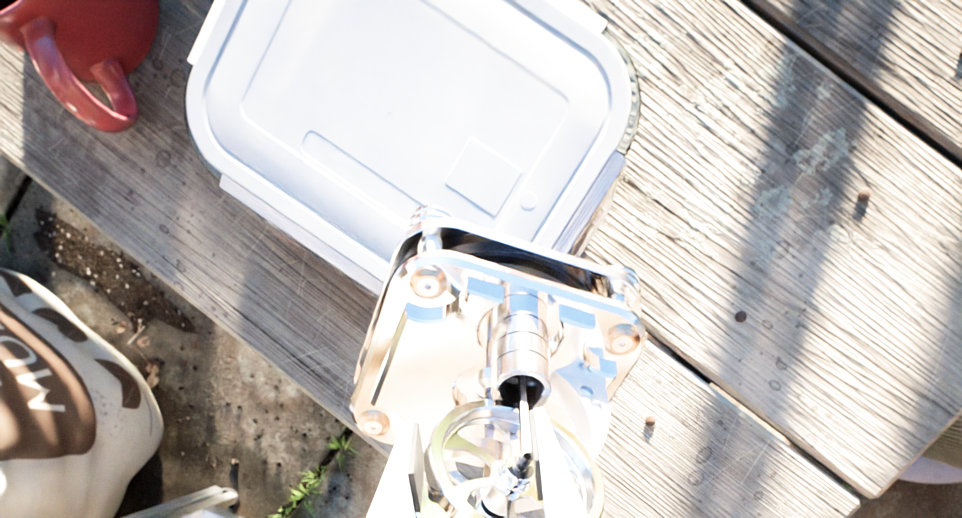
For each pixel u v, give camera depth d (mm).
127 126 491
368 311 522
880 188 465
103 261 1359
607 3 471
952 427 849
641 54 472
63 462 1172
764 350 488
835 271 475
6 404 1082
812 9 456
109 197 537
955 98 452
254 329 536
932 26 449
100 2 462
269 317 533
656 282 491
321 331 529
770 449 497
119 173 533
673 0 465
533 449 276
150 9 502
